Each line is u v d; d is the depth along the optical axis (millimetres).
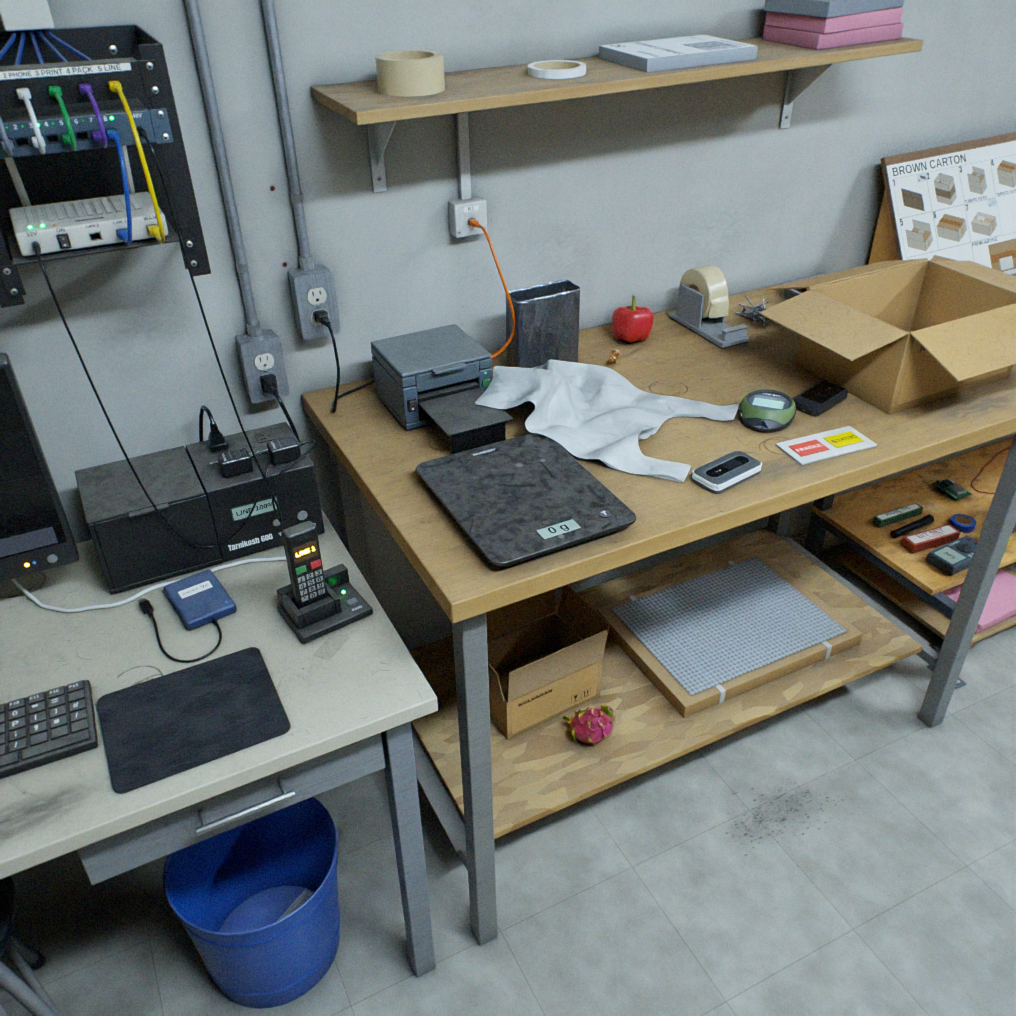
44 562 1420
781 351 1858
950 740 2186
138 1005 1710
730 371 1789
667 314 2024
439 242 1722
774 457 1525
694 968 1745
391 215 1653
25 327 1476
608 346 1893
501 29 1578
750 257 2086
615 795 2067
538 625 2090
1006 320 1603
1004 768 2118
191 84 1409
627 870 1913
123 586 1510
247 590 1515
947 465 2765
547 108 1686
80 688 1315
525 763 1892
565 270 1879
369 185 1608
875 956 1761
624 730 1961
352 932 1814
